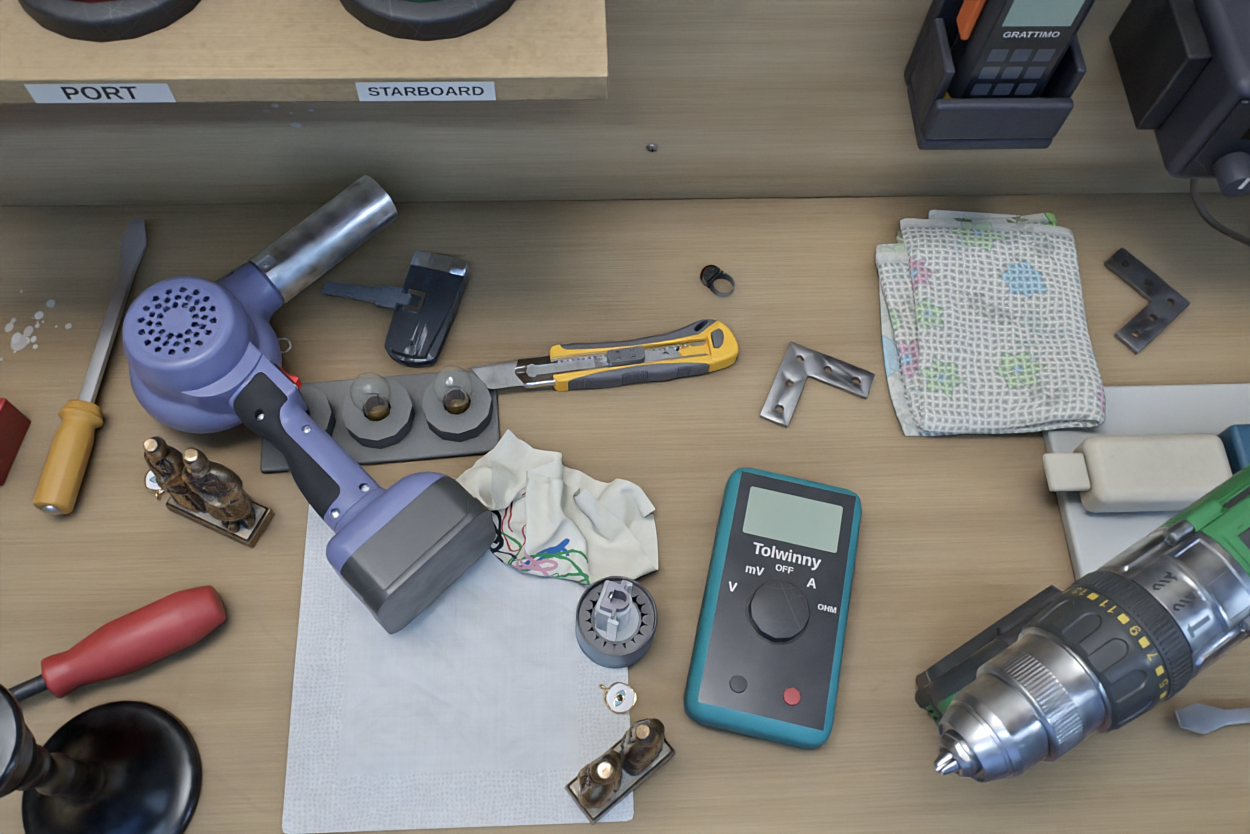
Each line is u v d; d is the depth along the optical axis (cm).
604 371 70.3
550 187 76.3
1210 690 64.4
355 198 70.7
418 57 47.5
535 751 61.6
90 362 69.3
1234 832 61.1
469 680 63.1
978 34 58.2
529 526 64.4
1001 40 58.1
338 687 62.7
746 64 65.8
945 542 67.8
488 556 66.3
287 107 67.7
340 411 69.6
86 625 63.8
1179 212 79.3
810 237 77.2
